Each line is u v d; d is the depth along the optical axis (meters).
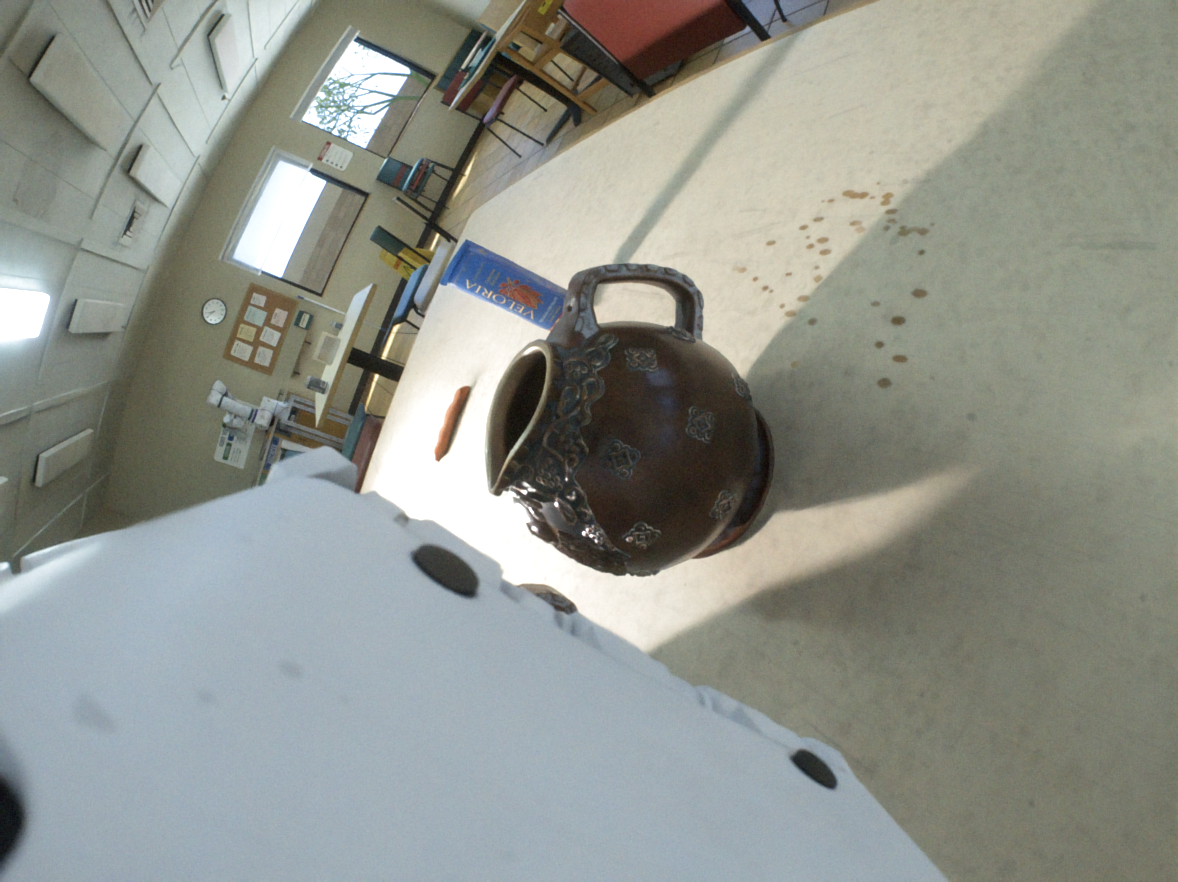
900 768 0.139
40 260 2.065
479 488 0.485
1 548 2.339
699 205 0.341
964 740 0.126
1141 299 0.112
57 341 2.701
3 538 2.362
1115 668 0.096
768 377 0.249
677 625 0.245
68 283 2.553
